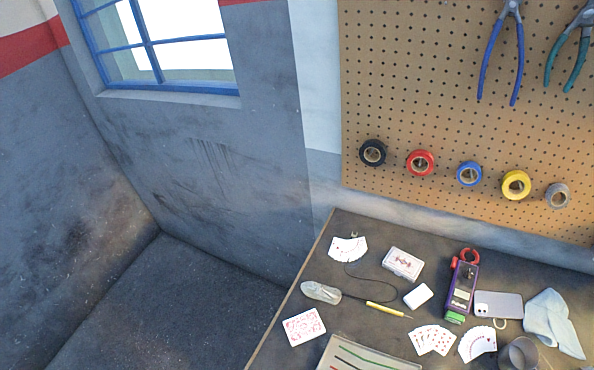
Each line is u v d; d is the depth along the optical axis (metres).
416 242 0.768
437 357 0.527
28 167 1.121
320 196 0.921
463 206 0.649
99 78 1.223
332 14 0.519
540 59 0.358
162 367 1.324
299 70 0.645
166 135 1.127
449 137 0.555
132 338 1.460
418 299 0.627
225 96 0.916
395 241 0.781
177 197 1.507
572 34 0.305
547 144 0.440
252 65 0.696
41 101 1.110
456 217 0.707
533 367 0.404
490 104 0.464
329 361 0.563
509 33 0.364
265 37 0.624
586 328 0.465
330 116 0.694
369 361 0.545
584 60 0.316
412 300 0.628
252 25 0.616
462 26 0.403
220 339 1.439
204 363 1.339
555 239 0.551
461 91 0.480
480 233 0.698
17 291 1.114
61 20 0.941
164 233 2.089
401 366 0.528
